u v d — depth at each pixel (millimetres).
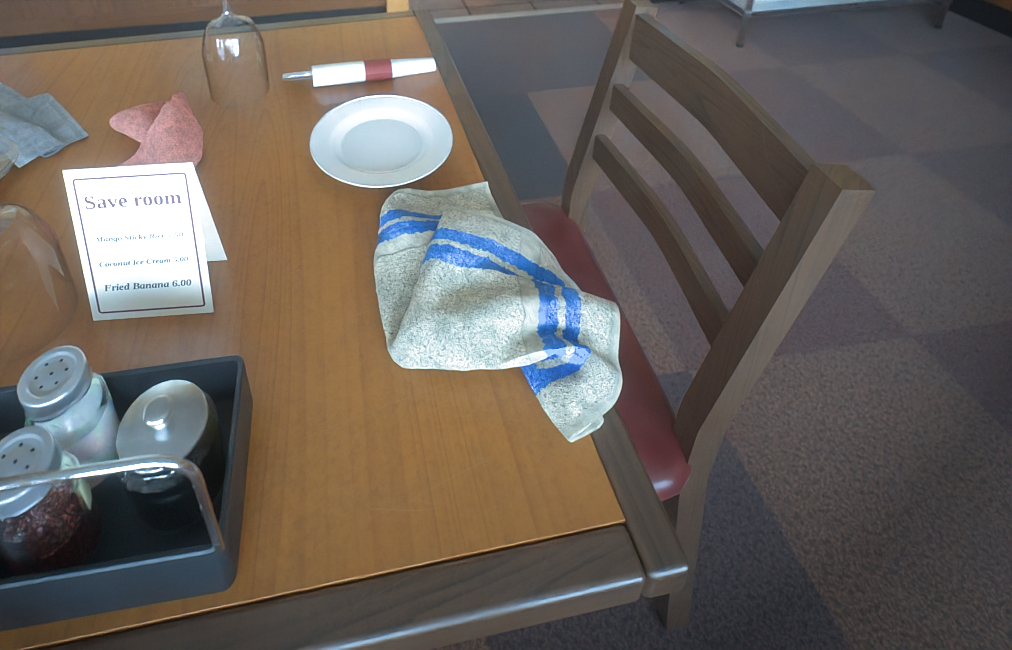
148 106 719
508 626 329
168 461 275
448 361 430
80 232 468
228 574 326
